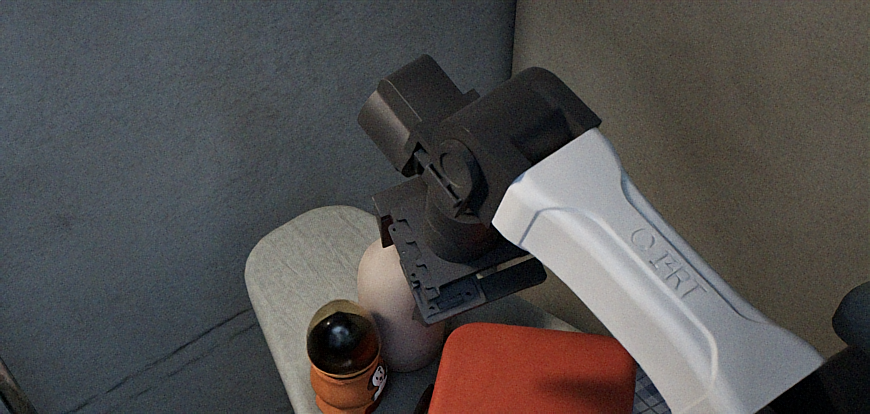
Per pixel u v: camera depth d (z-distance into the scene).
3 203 1.096
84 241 1.195
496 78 1.344
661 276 0.504
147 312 1.345
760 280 1.118
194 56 1.077
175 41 1.051
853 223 0.957
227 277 1.373
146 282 1.301
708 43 1.002
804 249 1.032
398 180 1.400
